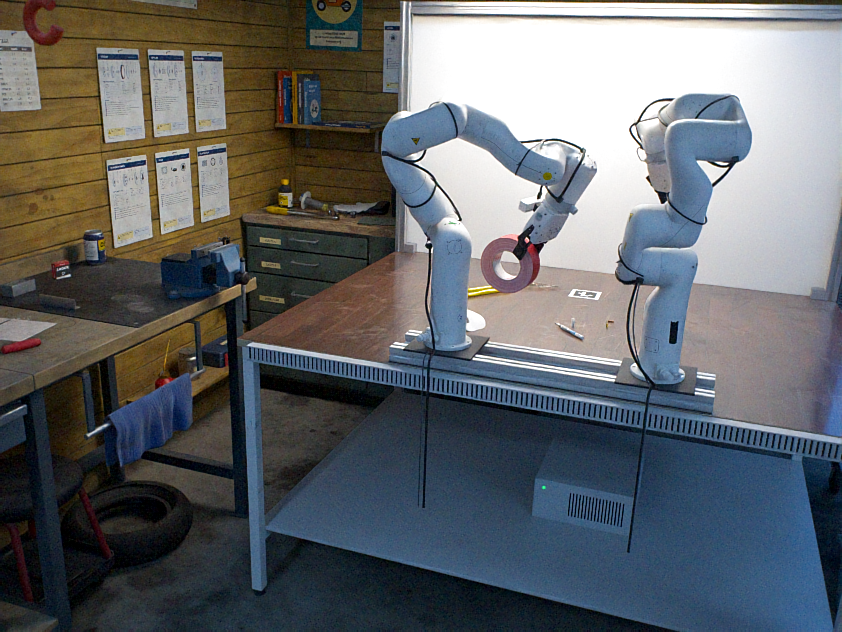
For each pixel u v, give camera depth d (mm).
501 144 1835
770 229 2784
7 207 2482
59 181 2665
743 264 2847
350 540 2358
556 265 3081
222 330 3711
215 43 3366
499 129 1839
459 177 3115
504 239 2072
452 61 2998
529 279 2068
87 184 2786
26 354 1922
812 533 2472
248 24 3578
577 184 1884
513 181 3046
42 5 951
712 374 1943
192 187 3354
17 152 2489
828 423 1789
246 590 2483
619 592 2165
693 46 2706
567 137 2932
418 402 3323
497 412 3252
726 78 2699
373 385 3710
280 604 2425
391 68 3806
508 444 2983
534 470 2799
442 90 3042
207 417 3651
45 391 2730
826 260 2751
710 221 2844
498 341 2245
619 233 2965
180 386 2318
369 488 2647
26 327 2102
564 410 1897
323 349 2140
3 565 2415
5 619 2032
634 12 2702
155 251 3151
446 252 1955
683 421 1807
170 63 3101
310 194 3863
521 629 2351
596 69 2832
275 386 3977
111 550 2473
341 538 2367
